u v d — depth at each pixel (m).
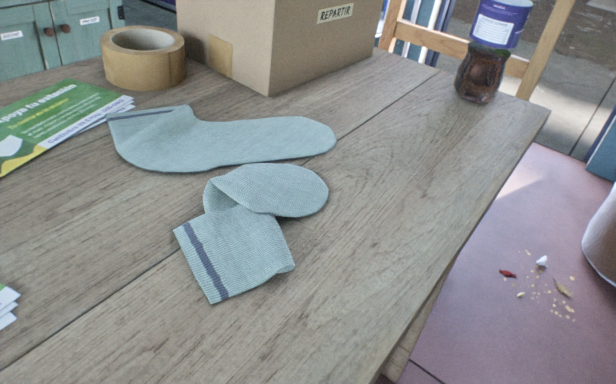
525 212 1.735
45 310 0.321
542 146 2.173
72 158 0.461
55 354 0.296
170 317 0.329
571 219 1.736
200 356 0.308
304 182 0.469
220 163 0.476
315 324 0.339
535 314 1.340
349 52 0.725
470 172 0.532
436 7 2.179
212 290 0.347
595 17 4.410
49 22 1.588
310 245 0.404
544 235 1.639
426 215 0.458
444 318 1.287
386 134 0.579
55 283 0.340
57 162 0.453
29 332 0.306
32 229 0.379
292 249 0.398
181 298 0.343
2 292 0.325
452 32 3.439
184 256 0.376
